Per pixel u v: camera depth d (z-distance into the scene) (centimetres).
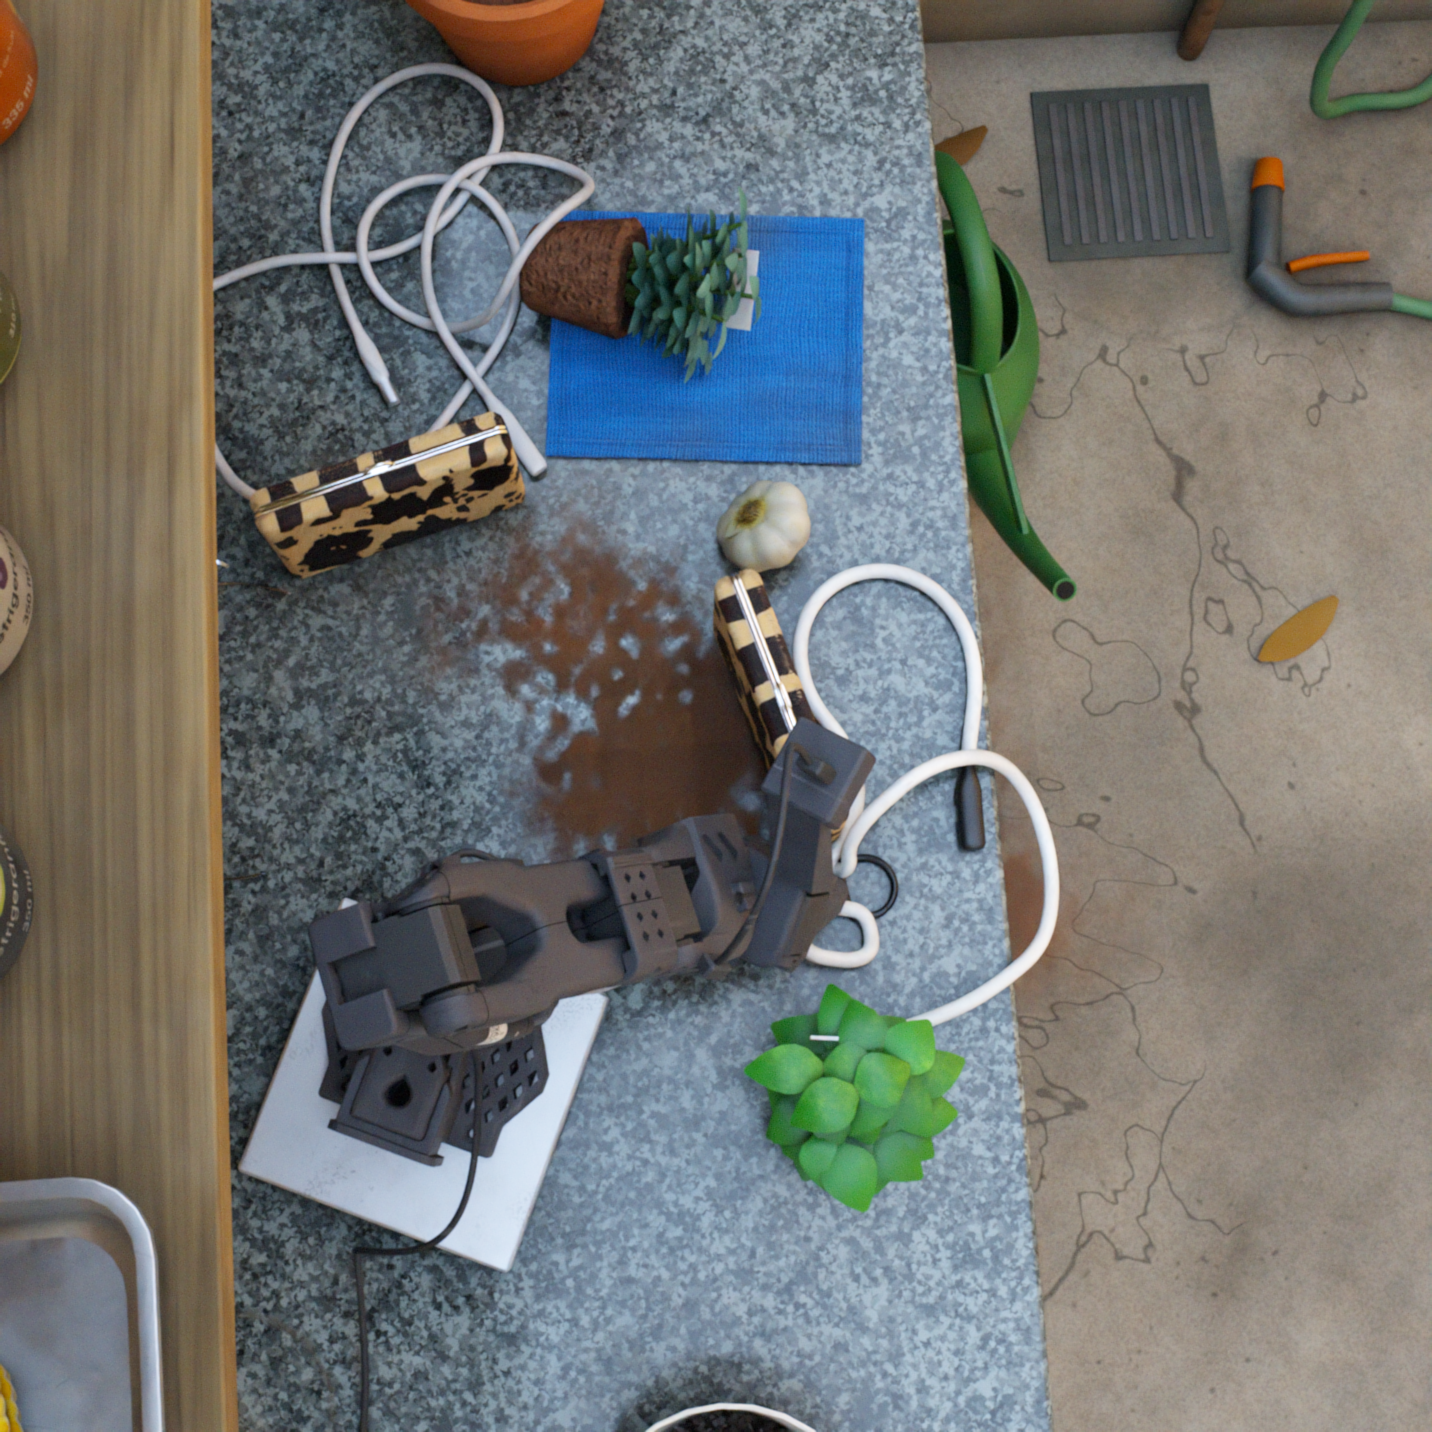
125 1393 60.0
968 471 186.6
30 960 62.7
